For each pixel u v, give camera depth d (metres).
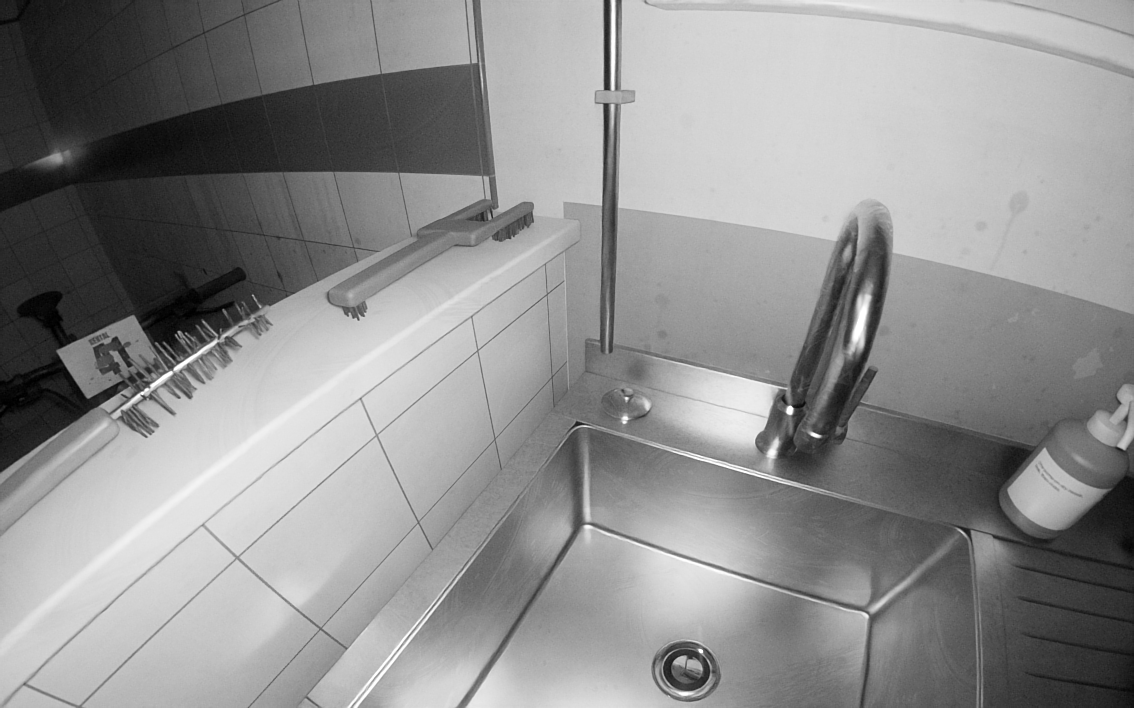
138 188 1.064
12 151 1.103
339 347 0.321
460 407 0.487
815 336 0.439
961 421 0.482
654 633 0.572
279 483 0.298
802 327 0.515
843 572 0.543
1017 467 0.460
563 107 0.481
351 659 0.343
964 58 0.289
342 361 0.306
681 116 0.435
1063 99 0.264
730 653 0.540
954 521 0.435
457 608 0.427
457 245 0.487
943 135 0.335
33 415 1.422
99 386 0.624
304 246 0.839
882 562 0.504
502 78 0.487
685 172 0.470
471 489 0.557
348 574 0.386
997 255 0.368
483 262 0.444
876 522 0.475
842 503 0.483
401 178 0.633
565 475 0.607
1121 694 0.237
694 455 0.548
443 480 0.495
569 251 0.597
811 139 0.394
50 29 0.836
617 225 0.513
